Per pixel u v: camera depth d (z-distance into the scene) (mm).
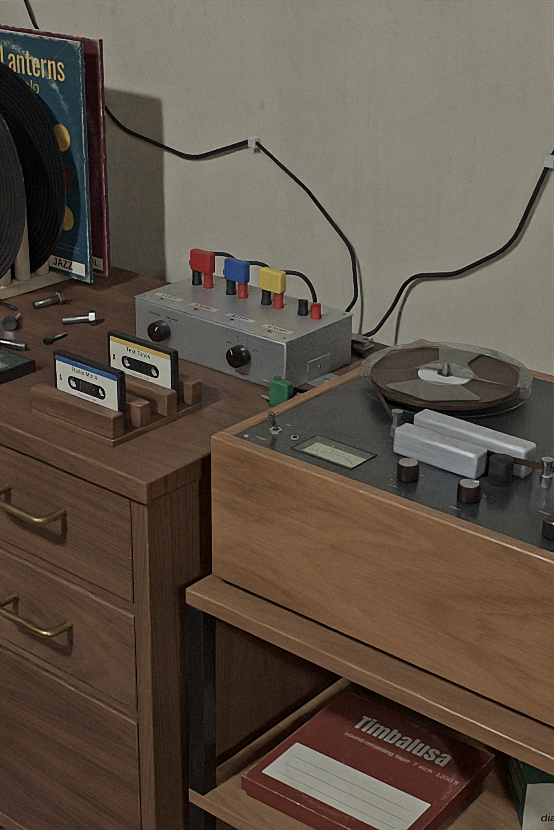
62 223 1798
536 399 1429
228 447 1321
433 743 1528
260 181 1830
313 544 1287
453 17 1569
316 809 1425
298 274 1631
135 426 1444
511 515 1192
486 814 1461
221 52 1805
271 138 1795
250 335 1558
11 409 1500
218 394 1546
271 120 1786
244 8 1759
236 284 1709
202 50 1825
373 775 1476
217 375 1598
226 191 1875
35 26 2003
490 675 1196
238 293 1661
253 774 1475
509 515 1192
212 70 1825
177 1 1827
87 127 1805
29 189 1819
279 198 1818
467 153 1612
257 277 1886
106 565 1436
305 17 1702
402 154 1671
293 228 1818
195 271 1698
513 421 1377
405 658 1255
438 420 1302
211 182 1887
